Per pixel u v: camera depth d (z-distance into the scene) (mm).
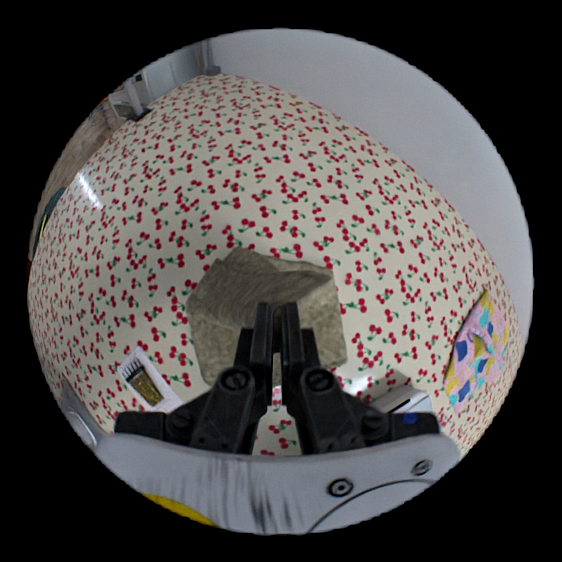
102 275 349
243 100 451
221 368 300
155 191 387
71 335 319
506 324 369
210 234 373
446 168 352
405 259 383
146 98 653
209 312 266
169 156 405
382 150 435
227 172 400
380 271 376
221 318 223
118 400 305
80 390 295
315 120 442
